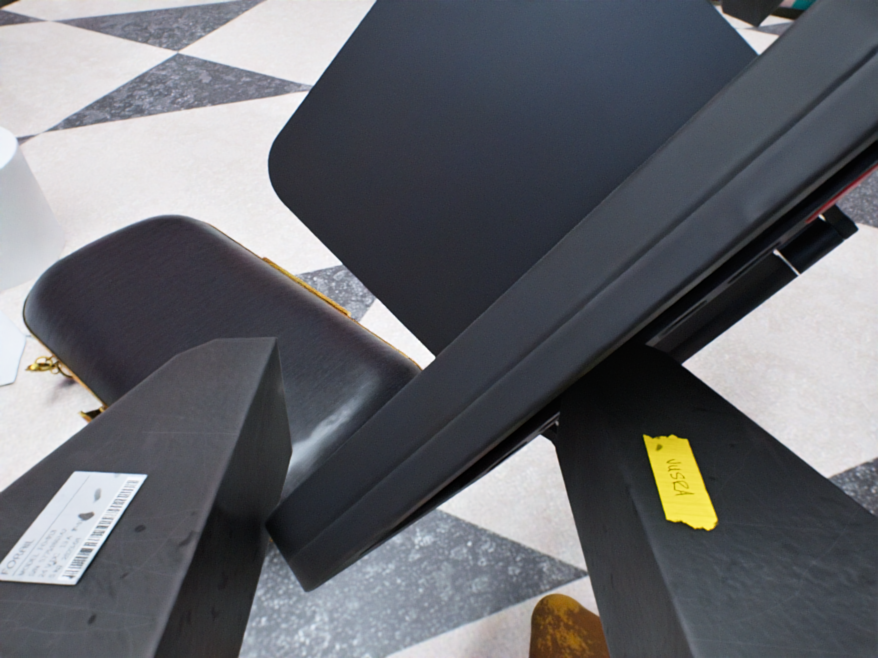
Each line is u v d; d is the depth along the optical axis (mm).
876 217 397
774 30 595
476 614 226
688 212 63
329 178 157
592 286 68
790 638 60
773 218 62
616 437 85
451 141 146
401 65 144
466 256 154
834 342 322
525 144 142
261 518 96
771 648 59
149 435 84
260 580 232
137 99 467
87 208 377
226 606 78
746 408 292
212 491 75
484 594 231
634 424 87
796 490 77
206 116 453
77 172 402
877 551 69
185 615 65
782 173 58
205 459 80
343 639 219
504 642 220
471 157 146
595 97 135
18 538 69
